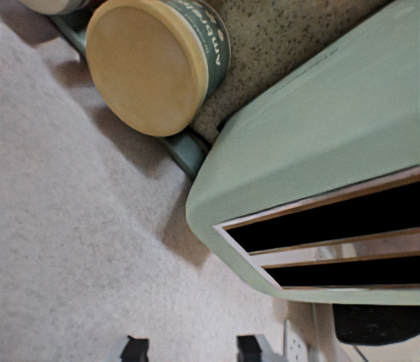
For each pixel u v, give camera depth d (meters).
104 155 0.244
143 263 0.239
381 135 0.090
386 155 0.095
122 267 0.220
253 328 0.351
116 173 0.248
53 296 0.173
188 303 0.269
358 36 0.160
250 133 0.168
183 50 0.155
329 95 0.123
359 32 0.166
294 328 0.434
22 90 0.201
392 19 0.140
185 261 0.285
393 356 0.322
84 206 0.211
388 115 0.088
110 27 0.162
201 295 0.289
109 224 0.224
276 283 0.201
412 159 0.092
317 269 0.192
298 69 0.209
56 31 0.247
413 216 0.118
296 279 0.198
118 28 0.160
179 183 0.323
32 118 0.200
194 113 0.186
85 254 0.199
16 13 0.219
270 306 0.410
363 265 0.168
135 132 0.289
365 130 0.092
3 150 0.177
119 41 0.166
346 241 0.135
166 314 0.242
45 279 0.172
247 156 0.144
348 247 0.139
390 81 0.096
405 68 0.094
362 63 0.123
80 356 0.174
